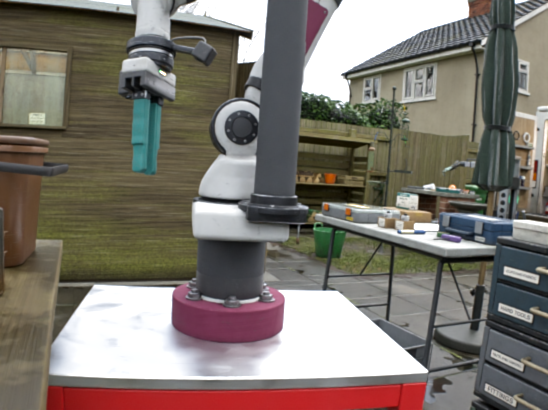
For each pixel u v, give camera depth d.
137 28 0.619
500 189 2.626
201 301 0.660
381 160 8.839
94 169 3.410
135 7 0.630
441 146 8.049
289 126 0.572
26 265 0.708
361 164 8.123
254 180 0.650
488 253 1.702
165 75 0.636
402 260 5.346
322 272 4.506
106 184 3.458
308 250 5.572
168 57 0.621
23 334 0.437
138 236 3.606
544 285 1.253
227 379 0.527
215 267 0.659
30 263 0.723
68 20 3.183
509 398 1.338
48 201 3.305
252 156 0.656
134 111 0.614
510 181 2.633
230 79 3.721
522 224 1.369
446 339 2.692
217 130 0.642
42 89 5.932
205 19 4.275
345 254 5.456
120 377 0.503
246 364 0.567
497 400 1.382
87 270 3.479
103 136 3.403
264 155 0.577
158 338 0.627
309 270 4.556
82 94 3.301
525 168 6.959
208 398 0.527
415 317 3.242
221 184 0.643
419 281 4.374
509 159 2.620
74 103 3.288
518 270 1.338
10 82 5.751
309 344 0.648
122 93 0.628
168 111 3.573
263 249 0.688
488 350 1.432
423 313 3.363
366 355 0.619
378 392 0.567
